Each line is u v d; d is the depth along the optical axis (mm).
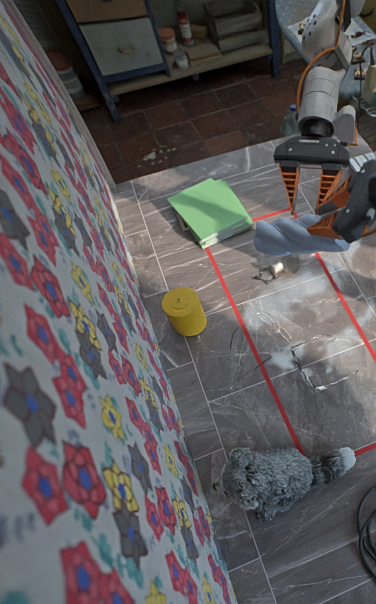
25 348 350
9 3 985
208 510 902
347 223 589
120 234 1198
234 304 1157
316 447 969
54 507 300
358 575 848
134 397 651
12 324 343
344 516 900
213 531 868
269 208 1325
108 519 385
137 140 2909
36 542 263
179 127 2971
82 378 459
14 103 640
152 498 543
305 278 1198
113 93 2844
